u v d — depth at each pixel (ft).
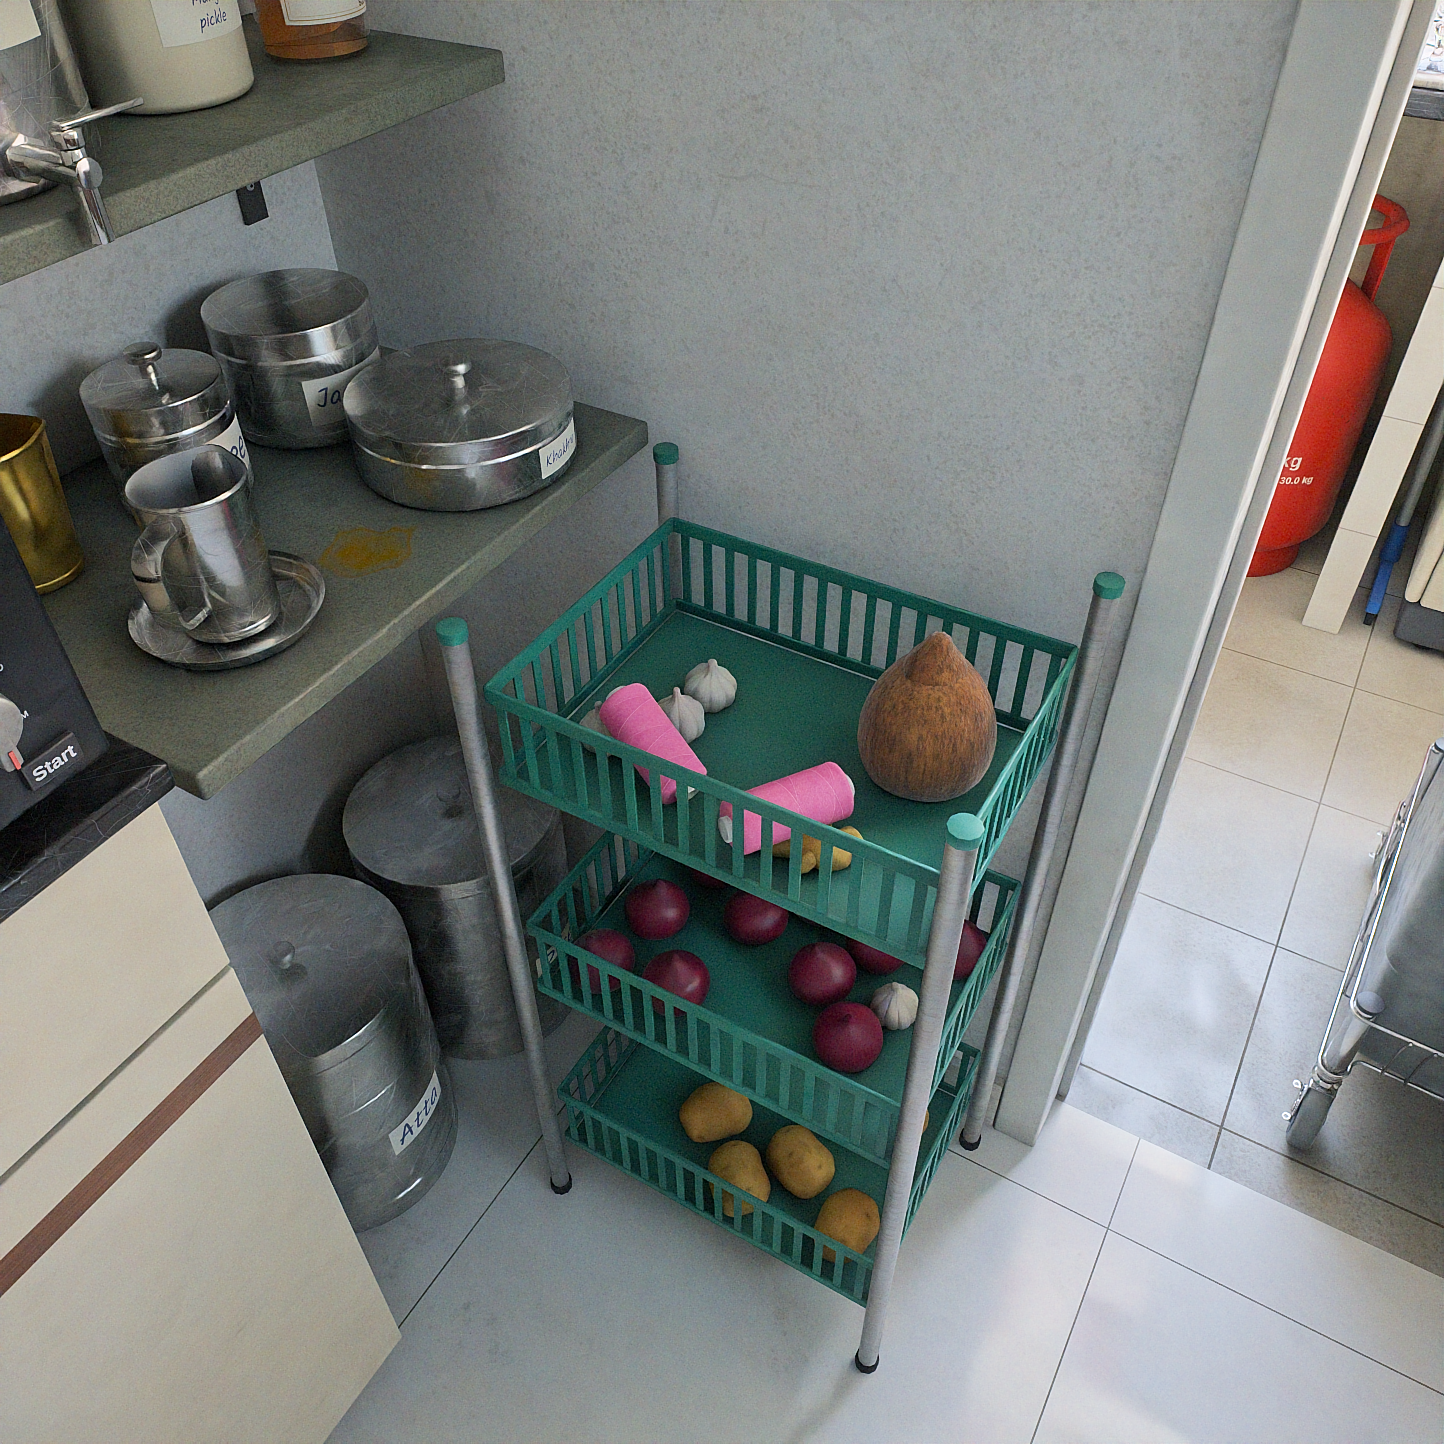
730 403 3.307
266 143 2.435
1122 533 2.943
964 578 3.257
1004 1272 4.252
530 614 4.295
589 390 3.536
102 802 2.030
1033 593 3.174
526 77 3.030
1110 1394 3.959
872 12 2.524
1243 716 6.381
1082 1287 4.212
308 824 4.531
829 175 2.781
